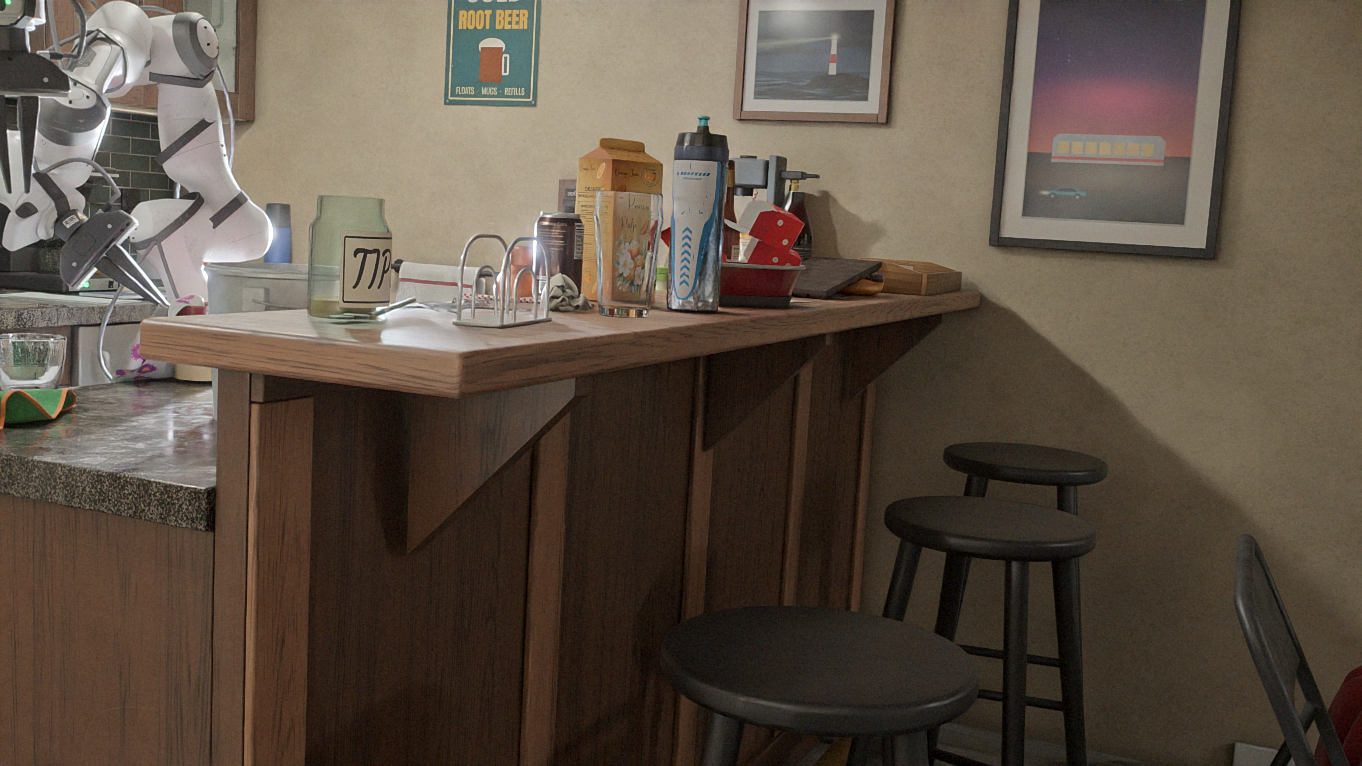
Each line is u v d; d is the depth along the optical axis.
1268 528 2.936
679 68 3.407
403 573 1.481
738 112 3.332
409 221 3.776
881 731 1.206
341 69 3.827
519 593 1.730
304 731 1.327
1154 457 3.020
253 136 3.974
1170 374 2.992
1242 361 2.929
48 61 1.638
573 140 3.546
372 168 3.812
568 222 1.746
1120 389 3.038
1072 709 2.112
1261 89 2.868
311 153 3.894
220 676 1.264
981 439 3.175
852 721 1.199
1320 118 2.827
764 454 2.575
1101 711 3.115
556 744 1.873
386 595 1.455
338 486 1.358
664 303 1.918
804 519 2.860
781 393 2.633
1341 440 2.863
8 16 1.587
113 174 3.540
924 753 1.260
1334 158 2.823
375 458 1.411
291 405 1.260
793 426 2.709
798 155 3.299
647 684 2.154
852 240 3.262
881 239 3.232
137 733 1.315
